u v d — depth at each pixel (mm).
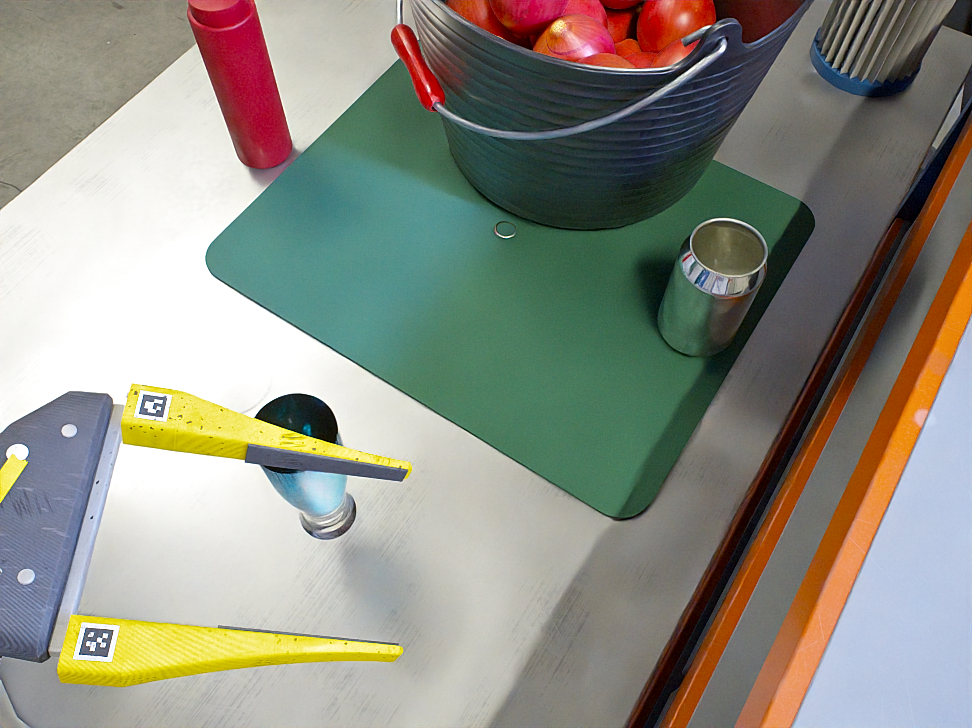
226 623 616
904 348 717
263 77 740
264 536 647
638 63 724
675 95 597
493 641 610
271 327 737
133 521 652
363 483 668
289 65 892
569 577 633
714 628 622
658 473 669
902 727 333
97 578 631
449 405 697
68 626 315
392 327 733
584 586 630
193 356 723
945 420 397
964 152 825
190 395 378
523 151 681
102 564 636
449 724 583
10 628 307
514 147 682
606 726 583
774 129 851
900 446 391
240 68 717
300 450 383
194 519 653
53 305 747
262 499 661
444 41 628
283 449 381
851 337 1027
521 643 610
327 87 877
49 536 324
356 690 594
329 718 585
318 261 766
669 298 682
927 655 346
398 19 725
